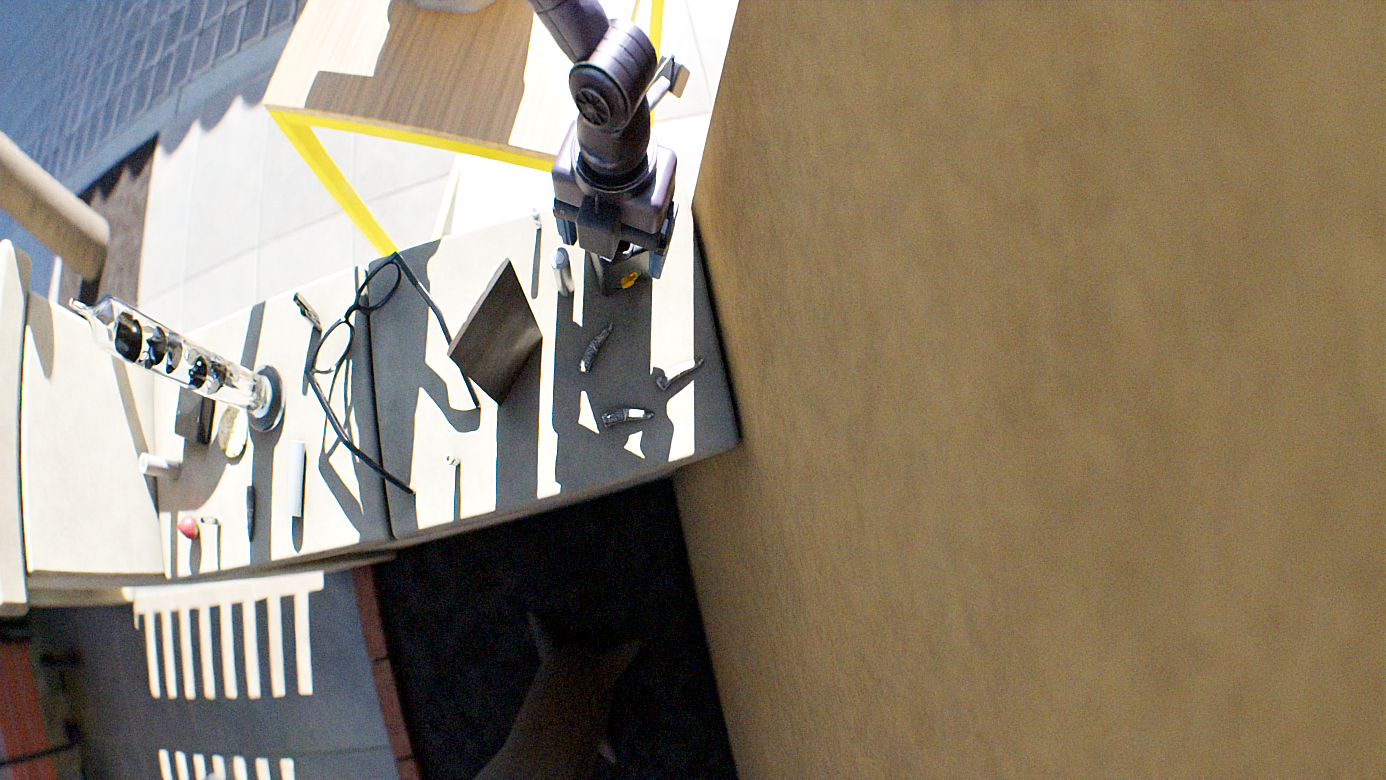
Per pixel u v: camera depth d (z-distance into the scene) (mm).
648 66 344
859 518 313
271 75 1461
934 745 249
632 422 540
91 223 1073
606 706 1112
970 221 178
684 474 1112
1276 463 73
